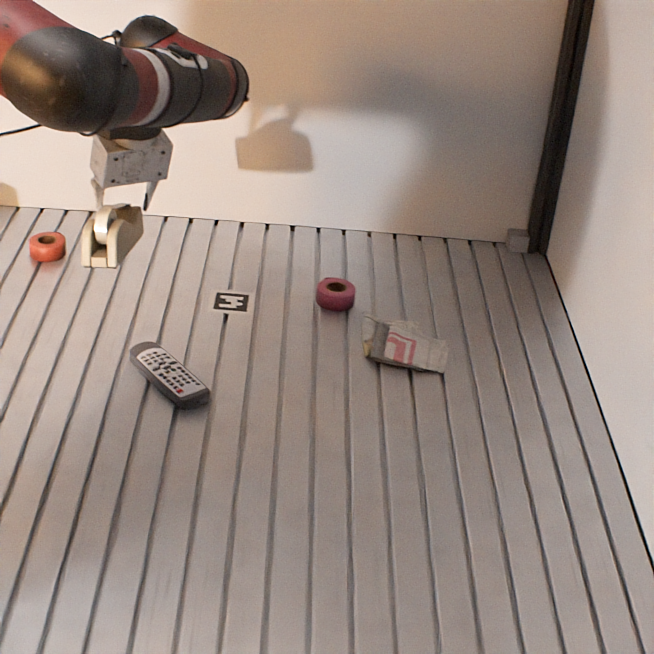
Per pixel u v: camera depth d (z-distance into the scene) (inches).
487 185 81.76
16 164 80.87
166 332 68.89
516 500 57.39
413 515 55.71
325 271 77.72
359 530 54.37
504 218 83.25
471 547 53.89
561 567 53.03
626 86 64.31
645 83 60.57
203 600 49.18
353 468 58.68
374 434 61.50
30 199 82.48
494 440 61.93
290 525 54.26
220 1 74.18
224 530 53.48
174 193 82.26
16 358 64.81
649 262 58.47
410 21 74.92
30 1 41.32
